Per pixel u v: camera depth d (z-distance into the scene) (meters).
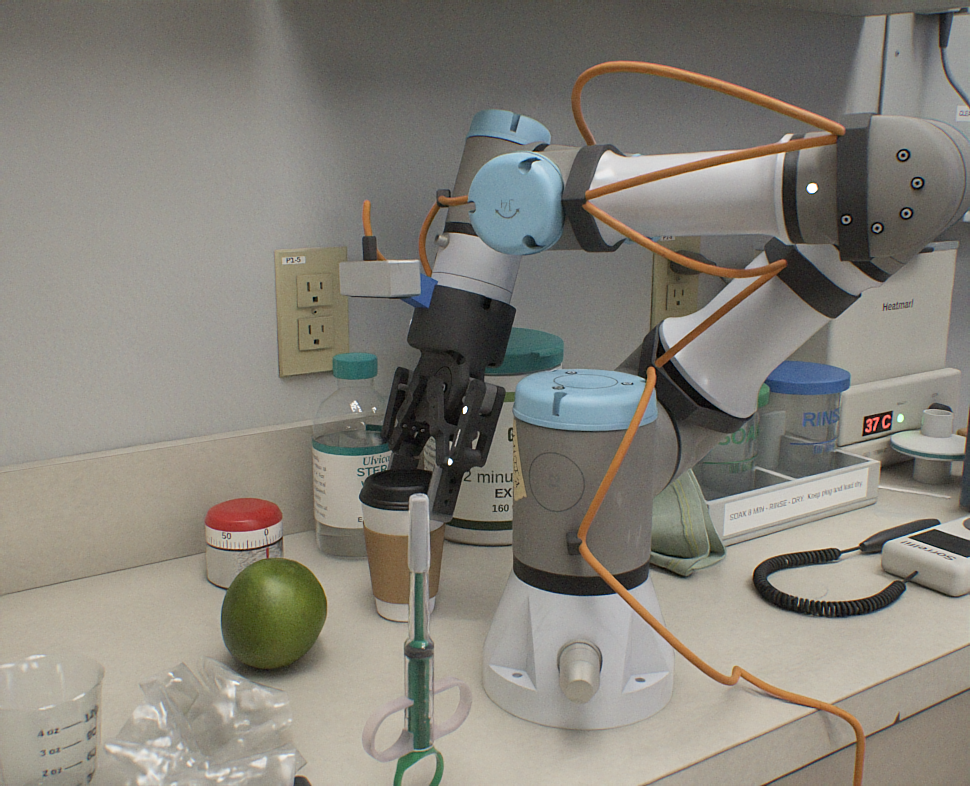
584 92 1.124
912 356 1.233
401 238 1.035
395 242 1.032
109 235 0.882
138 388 0.920
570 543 0.657
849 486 1.070
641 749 0.658
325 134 0.971
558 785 0.621
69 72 0.841
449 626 0.821
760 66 1.260
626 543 0.678
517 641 0.703
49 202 0.851
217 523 0.873
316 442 0.935
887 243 0.589
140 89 0.873
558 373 0.715
